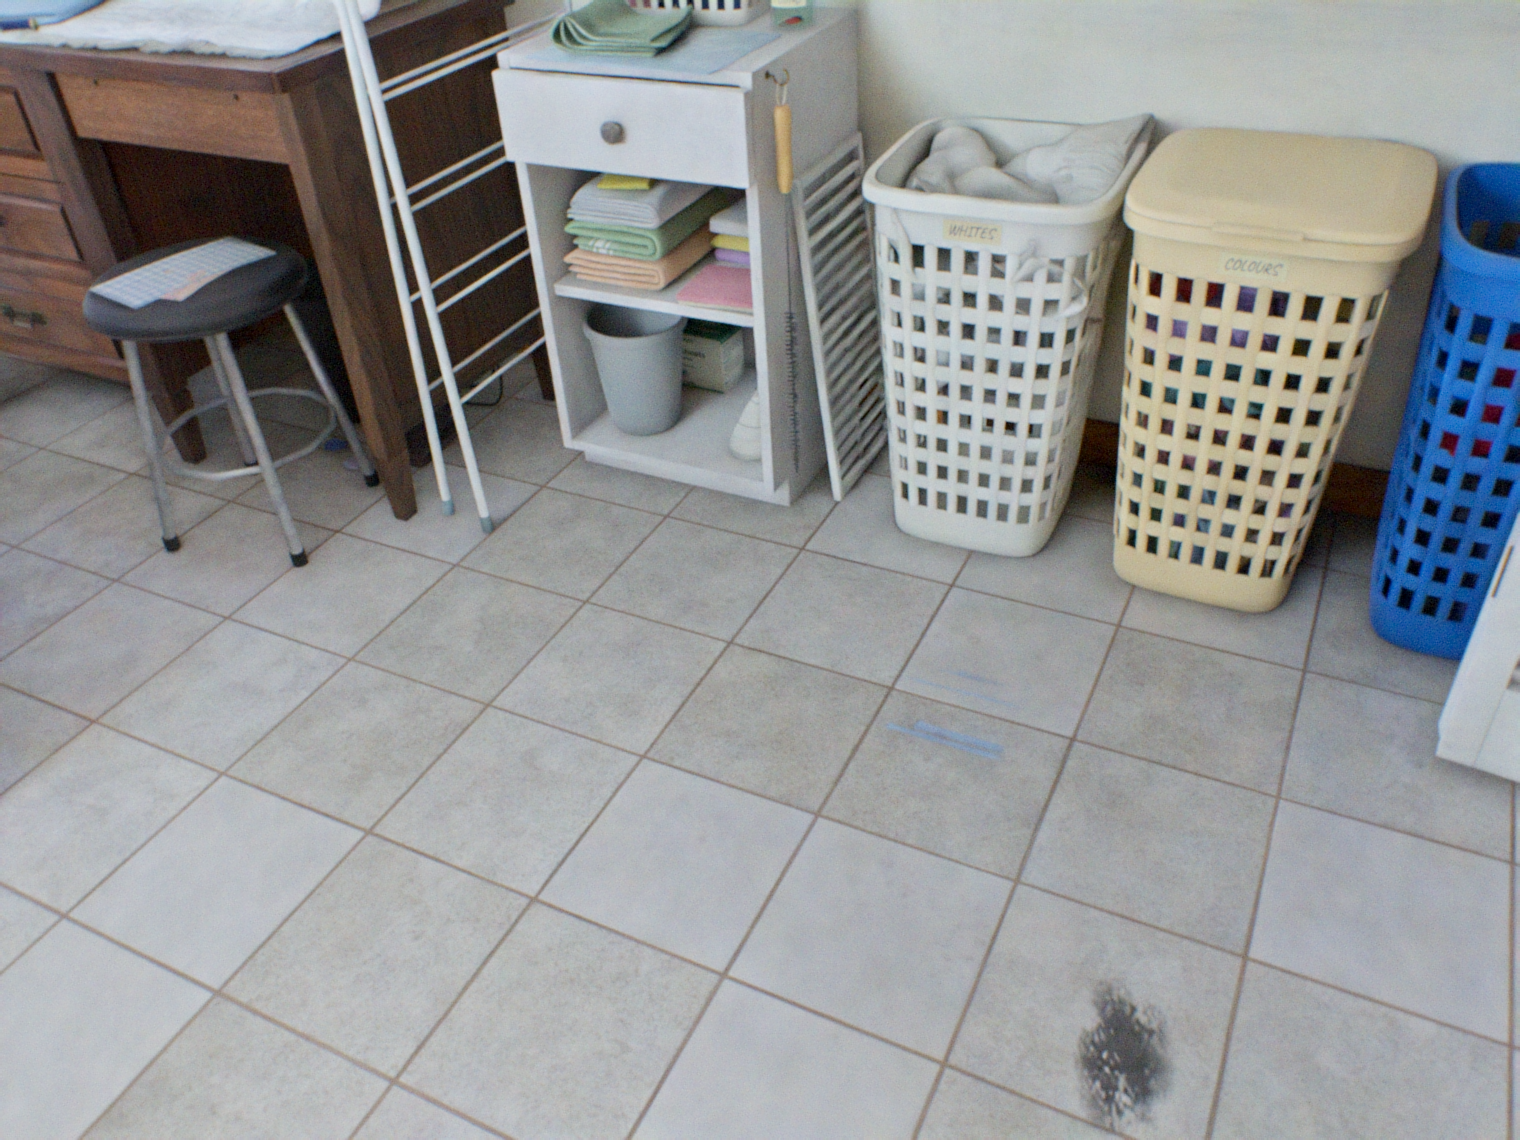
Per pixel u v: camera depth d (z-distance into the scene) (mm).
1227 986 1289
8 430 2448
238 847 1524
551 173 1911
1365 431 1883
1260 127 1713
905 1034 1267
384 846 1512
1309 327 1480
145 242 2090
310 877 1479
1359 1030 1241
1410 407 1595
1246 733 1583
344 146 1783
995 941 1352
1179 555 1819
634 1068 1253
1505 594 1356
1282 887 1387
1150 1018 1265
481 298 2143
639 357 2016
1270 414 1568
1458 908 1351
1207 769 1537
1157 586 1813
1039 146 1745
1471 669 1425
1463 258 1364
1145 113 1723
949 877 1425
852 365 2053
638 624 1835
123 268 1897
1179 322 1637
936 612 1820
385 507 2138
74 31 1874
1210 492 1747
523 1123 1212
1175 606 1798
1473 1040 1225
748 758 1598
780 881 1436
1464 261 1364
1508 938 1317
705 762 1596
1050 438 1769
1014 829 1477
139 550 2073
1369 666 1671
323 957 1384
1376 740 1560
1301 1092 1192
